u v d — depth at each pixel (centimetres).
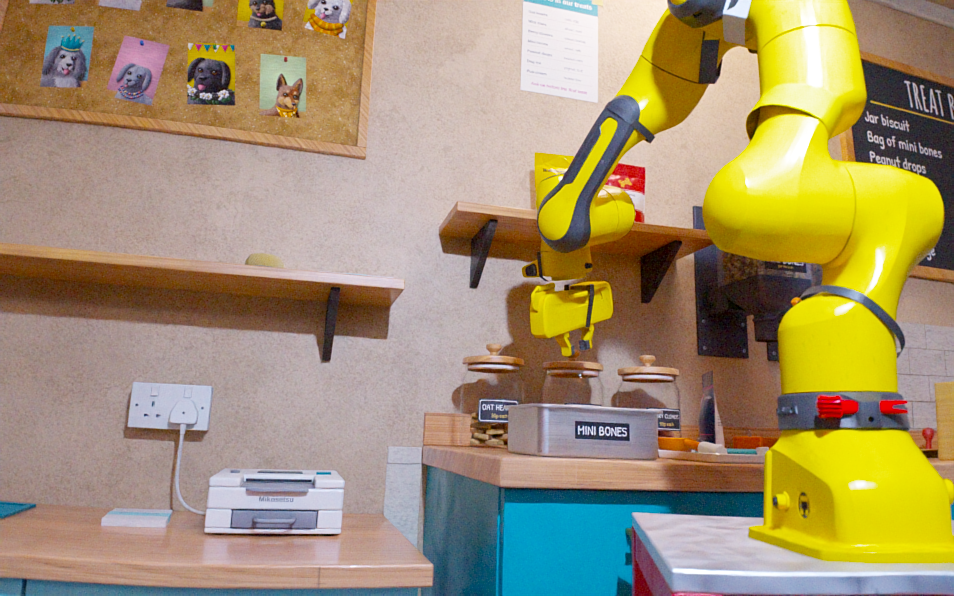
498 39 168.7
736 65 186.6
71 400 128.3
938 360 184.3
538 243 157.8
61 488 124.7
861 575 45.6
